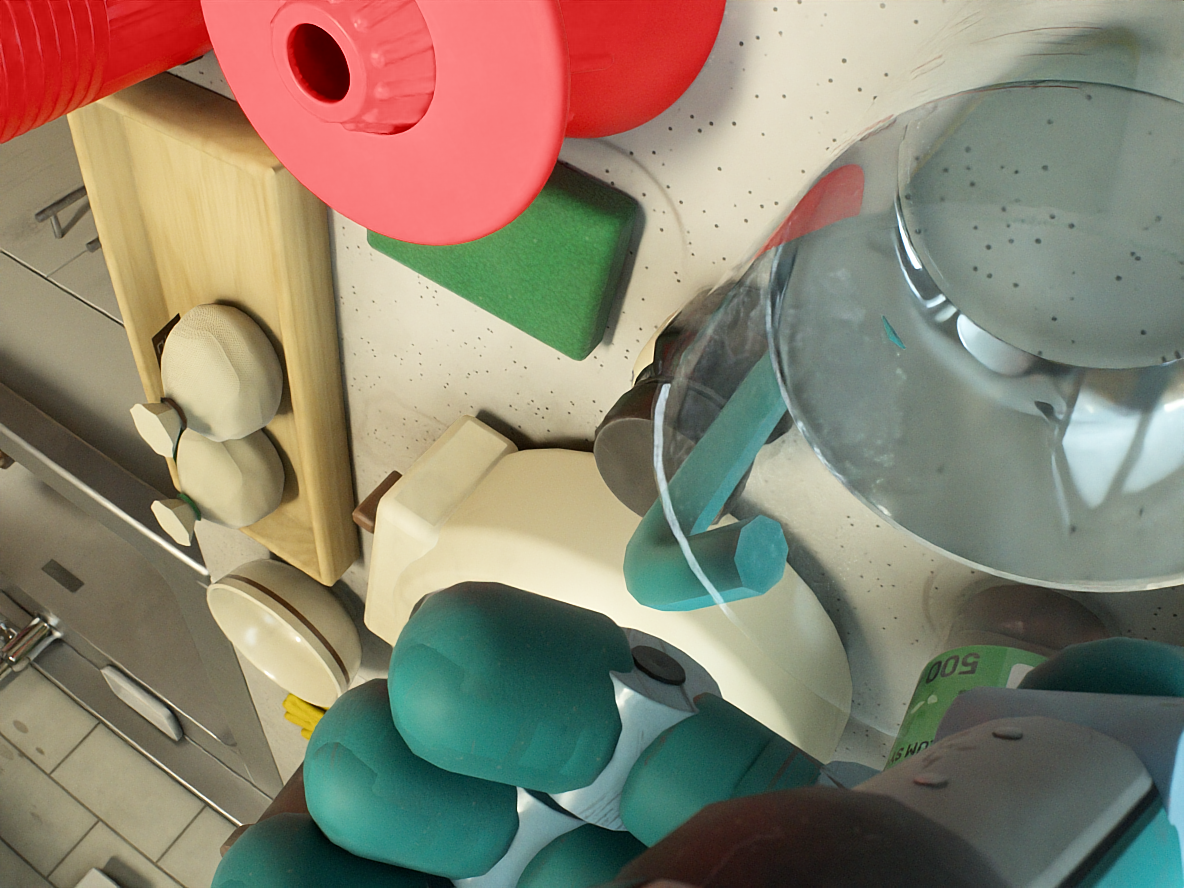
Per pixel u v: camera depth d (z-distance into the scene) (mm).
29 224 1068
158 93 376
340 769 104
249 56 238
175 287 484
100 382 921
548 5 188
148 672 1188
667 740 100
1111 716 71
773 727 334
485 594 102
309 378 437
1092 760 62
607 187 310
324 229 395
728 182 287
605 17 231
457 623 99
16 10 254
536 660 98
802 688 344
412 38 205
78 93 295
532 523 349
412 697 97
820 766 100
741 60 260
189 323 444
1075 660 86
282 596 582
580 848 109
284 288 391
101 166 419
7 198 1095
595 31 232
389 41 203
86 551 1288
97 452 824
